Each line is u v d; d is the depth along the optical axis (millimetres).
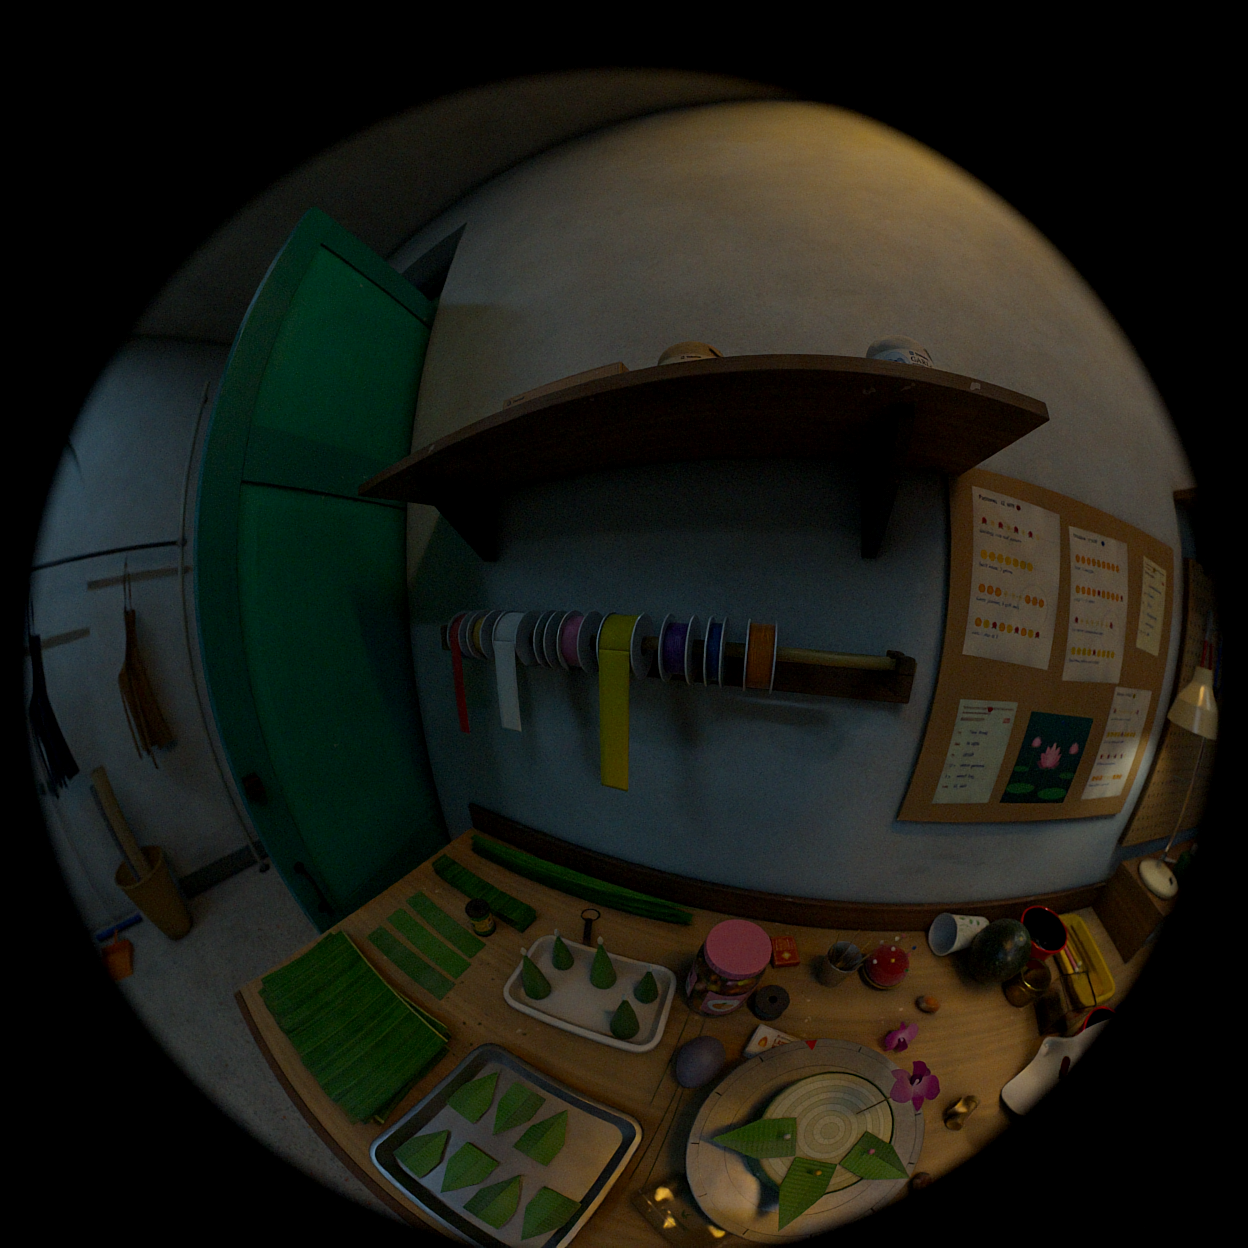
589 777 580
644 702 508
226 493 243
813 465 346
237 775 296
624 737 401
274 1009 159
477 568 588
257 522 314
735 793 479
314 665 469
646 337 378
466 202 382
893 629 349
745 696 446
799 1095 136
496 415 283
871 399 185
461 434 306
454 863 597
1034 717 257
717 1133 124
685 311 344
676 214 272
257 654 350
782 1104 131
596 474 463
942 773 335
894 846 386
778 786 450
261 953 613
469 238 424
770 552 395
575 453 382
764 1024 290
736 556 414
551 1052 263
